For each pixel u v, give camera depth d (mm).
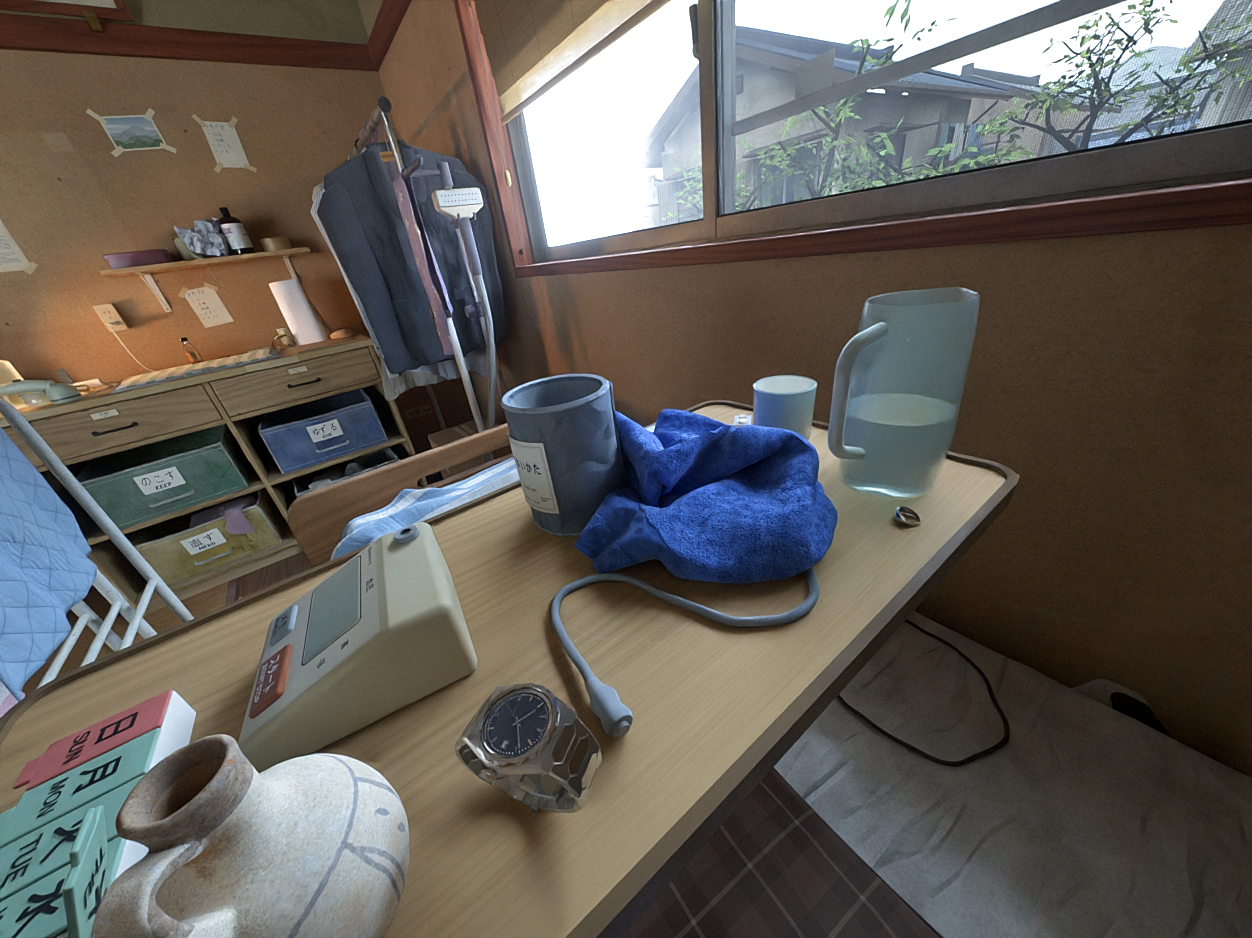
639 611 332
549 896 192
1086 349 519
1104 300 493
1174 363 471
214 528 1709
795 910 376
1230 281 424
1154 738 526
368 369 1821
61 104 1478
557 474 395
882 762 544
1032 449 597
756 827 435
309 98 1822
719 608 323
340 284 2084
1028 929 408
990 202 581
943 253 592
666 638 306
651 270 1047
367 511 1068
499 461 1242
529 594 365
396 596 281
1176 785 482
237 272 1862
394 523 909
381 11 1621
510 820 220
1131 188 492
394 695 273
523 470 409
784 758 563
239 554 1787
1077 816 472
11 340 1574
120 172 1597
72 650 1546
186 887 146
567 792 213
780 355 854
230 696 314
